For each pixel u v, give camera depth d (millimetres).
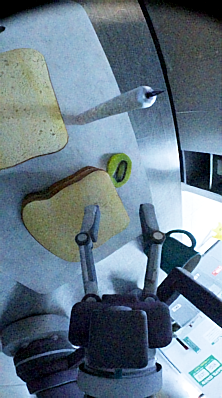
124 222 206
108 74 132
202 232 2736
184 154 1332
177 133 1281
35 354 207
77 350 222
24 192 157
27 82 85
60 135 119
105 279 326
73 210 160
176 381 292
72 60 109
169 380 294
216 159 1200
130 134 184
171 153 247
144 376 50
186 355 2179
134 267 360
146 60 147
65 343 258
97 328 52
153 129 208
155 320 68
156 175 254
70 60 108
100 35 108
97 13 88
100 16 92
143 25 114
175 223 357
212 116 861
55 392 160
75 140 157
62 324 286
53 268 226
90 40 102
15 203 157
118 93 149
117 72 143
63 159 161
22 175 147
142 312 56
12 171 140
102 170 155
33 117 101
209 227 2817
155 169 247
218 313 123
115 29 108
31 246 191
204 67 642
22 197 158
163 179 267
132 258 336
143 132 203
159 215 310
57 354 221
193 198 2009
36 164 149
